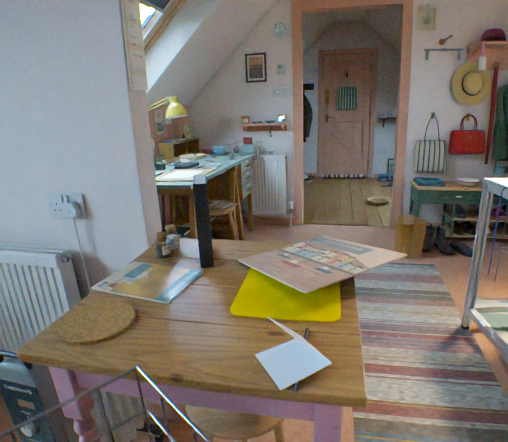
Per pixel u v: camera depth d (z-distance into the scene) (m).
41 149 1.144
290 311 0.742
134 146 1.068
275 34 3.244
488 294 2.219
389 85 5.657
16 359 0.792
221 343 0.650
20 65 1.068
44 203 1.208
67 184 1.163
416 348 1.748
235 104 3.522
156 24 2.390
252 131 3.569
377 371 1.607
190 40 2.502
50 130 1.115
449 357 1.666
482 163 3.194
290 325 0.699
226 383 0.551
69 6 0.977
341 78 5.787
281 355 0.606
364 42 5.541
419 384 1.510
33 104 1.100
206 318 0.733
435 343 1.776
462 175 3.265
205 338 0.666
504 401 1.375
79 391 0.695
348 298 0.790
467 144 3.064
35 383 0.765
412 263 2.722
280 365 0.581
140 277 0.916
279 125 3.480
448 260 2.753
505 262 2.663
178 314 0.750
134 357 0.615
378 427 1.308
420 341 1.801
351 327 0.683
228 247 1.117
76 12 0.978
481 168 3.209
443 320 1.969
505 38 2.697
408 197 3.437
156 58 2.554
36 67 1.058
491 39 2.700
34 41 1.033
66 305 1.204
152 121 2.947
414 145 3.281
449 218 3.154
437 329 1.890
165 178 2.166
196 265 0.992
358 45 5.574
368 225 3.648
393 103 5.727
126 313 0.744
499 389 1.440
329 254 0.959
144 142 1.118
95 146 1.096
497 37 2.680
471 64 2.949
